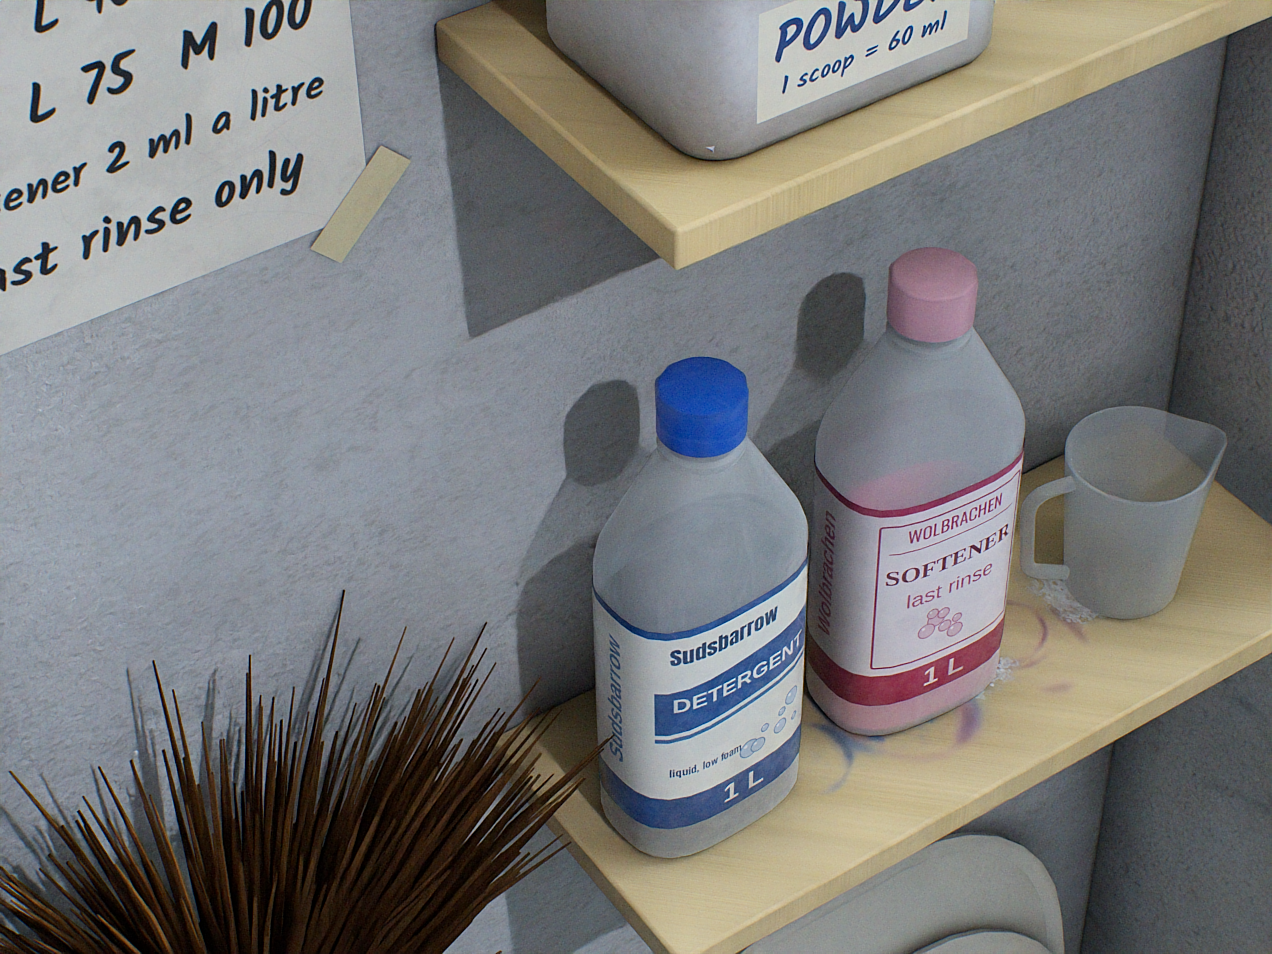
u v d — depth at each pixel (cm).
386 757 115.4
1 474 101.2
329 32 98.0
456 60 100.2
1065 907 174.8
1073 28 99.4
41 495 103.0
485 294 110.7
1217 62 130.9
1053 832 167.7
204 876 110.2
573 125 95.2
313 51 98.1
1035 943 166.0
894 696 125.6
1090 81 98.7
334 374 108.3
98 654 109.8
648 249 114.9
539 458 118.7
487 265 109.8
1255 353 138.1
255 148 99.1
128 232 97.9
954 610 123.5
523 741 119.8
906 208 123.4
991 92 96.3
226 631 113.4
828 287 123.5
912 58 95.1
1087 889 175.1
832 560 121.2
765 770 121.5
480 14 100.7
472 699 125.9
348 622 117.6
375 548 115.8
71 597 107.0
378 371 109.7
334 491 112.3
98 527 105.7
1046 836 167.5
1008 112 96.9
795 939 155.1
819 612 124.6
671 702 114.7
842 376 128.0
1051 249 131.9
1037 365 137.0
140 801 116.5
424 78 102.0
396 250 106.4
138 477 105.4
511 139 106.5
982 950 163.0
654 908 120.2
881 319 127.2
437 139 104.2
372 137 102.2
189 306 101.8
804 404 127.5
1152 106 129.9
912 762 126.5
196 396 104.7
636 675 114.1
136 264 99.0
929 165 122.6
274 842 114.3
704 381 108.2
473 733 127.4
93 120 94.2
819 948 156.6
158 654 111.8
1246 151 132.4
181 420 105.0
